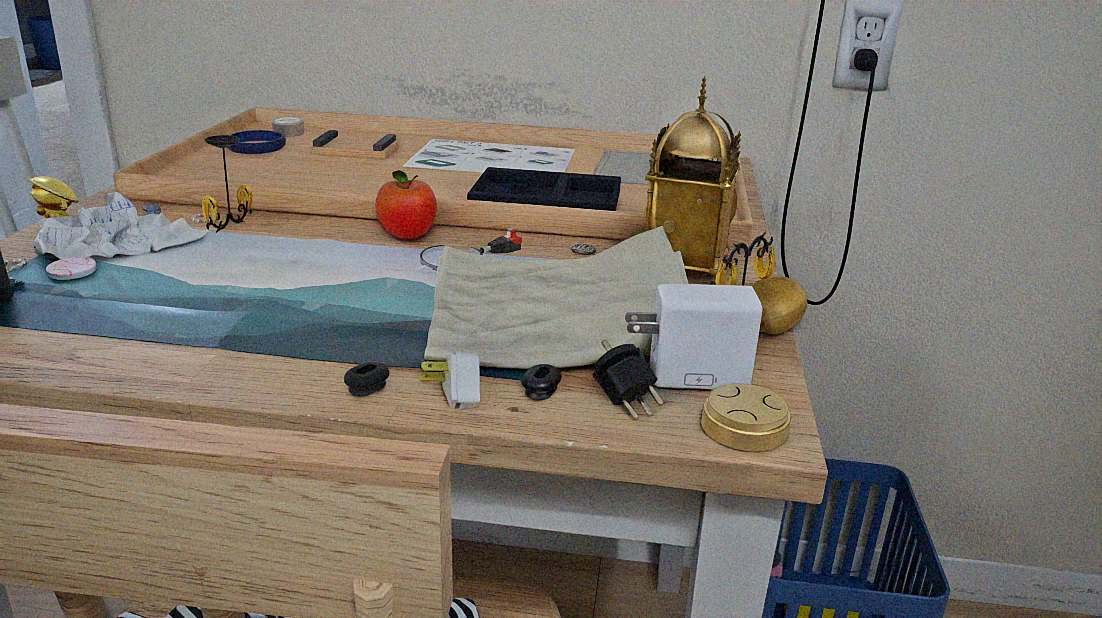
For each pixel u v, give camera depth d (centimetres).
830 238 125.4
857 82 115.4
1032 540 141.9
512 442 56.3
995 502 139.9
